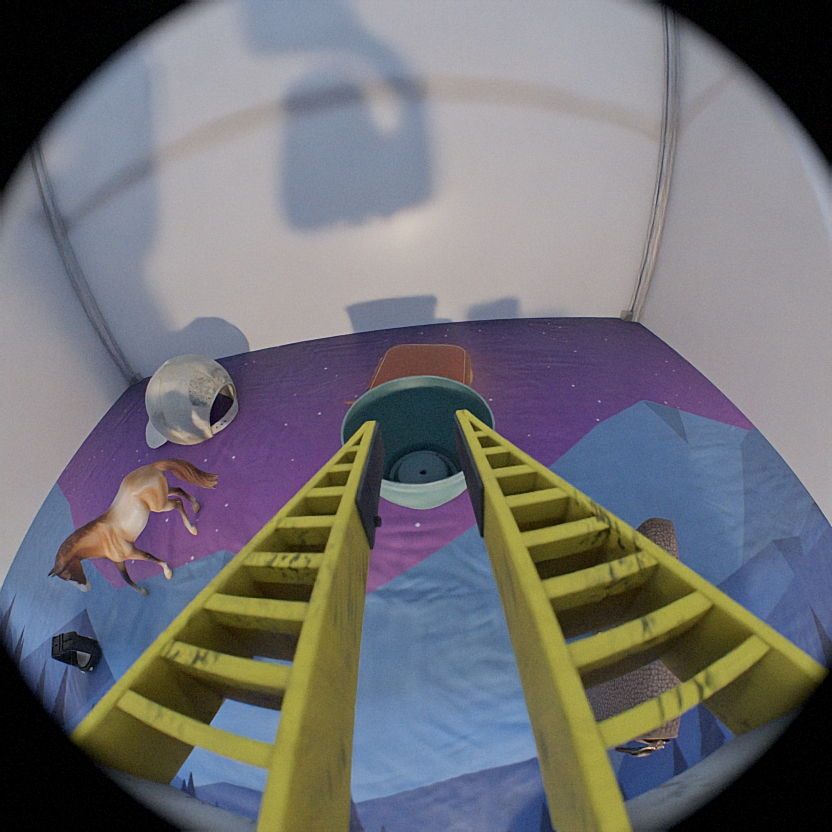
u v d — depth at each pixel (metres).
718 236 0.368
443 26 0.248
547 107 0.369
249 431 0.463
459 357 0.521
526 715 0.166
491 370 0.547
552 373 0.530
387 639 0.231
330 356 0.632
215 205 0.442
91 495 0.350
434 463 0.371
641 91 0.301
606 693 0.139
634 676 0.121
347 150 0.423
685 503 0.296
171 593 0.246
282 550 0.057
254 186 0.437
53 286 0.346
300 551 0.059
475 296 0.677
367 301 0.660
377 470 0.093
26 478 0.284
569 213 0.537
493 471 0.068
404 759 0.144
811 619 0.116
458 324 0.709
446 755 0.146
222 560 0.288
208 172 0.388
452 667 0.208
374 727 0.167
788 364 0.280
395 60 0.299
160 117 0.264
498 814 0.097
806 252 0.186
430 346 0.558
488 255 0.607
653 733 0.078
